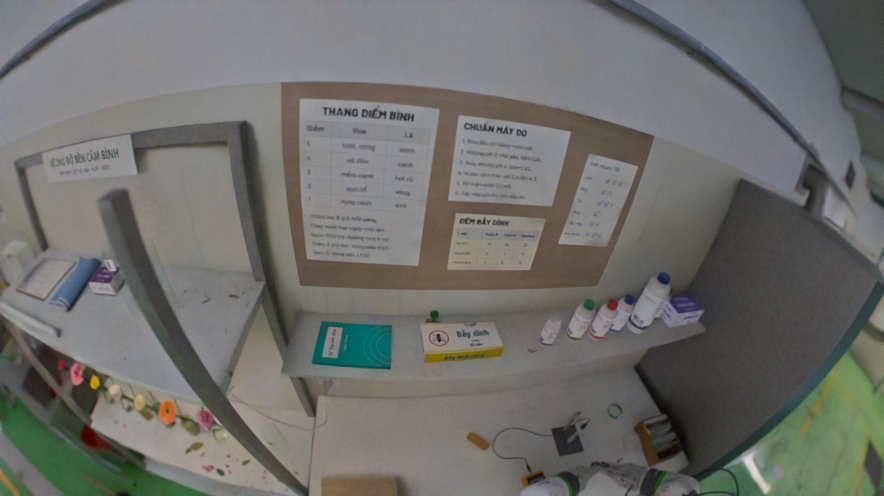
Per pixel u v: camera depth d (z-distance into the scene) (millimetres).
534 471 913
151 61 406
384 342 787
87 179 468
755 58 611
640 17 516
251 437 510
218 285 663
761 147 816
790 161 896
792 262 622
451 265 819
